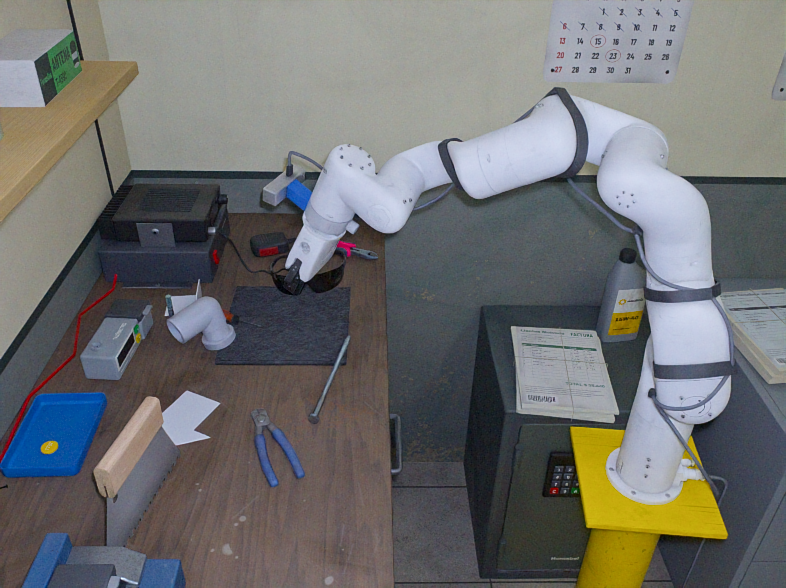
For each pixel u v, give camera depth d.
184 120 1.607
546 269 1.855
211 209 1.457
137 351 1.265
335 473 1.038
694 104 1.614
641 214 0.885
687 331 0.895
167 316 1.355
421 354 2.006
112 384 1.190
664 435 1.082
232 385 1.194
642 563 1.250
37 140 0.825
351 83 1.569
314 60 1.539
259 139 1.637
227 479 1.024
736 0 1.489
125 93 1.570
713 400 0.945
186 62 1.535
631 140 0.918
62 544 0.812
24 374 1.158
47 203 1.238
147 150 1.646
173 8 1.472
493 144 0.942
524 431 1.600
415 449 2.220
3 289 1.091
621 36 1.523
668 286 0.940
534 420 1.578
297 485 1.018
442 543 2.003
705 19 1.509
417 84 1.573
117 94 1.016
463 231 1.785
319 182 1.074
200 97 1.579
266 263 1.525
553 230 1.790
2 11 1.084
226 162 1.667
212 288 1.439
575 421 1.582
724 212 1.772
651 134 0.938
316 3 1.473
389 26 1.502
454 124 1.627
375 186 1.030
